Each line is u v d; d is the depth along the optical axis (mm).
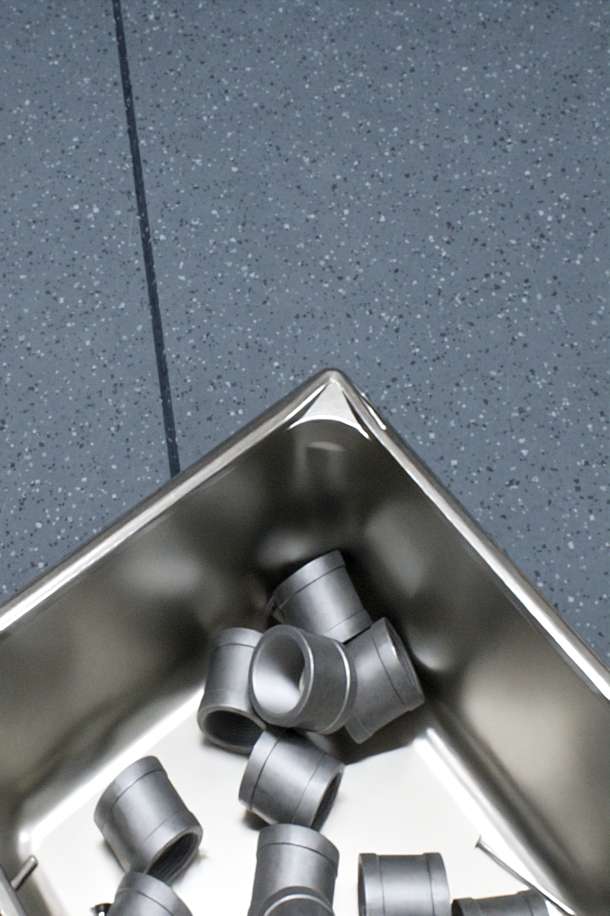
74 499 924
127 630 775
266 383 976
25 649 718
